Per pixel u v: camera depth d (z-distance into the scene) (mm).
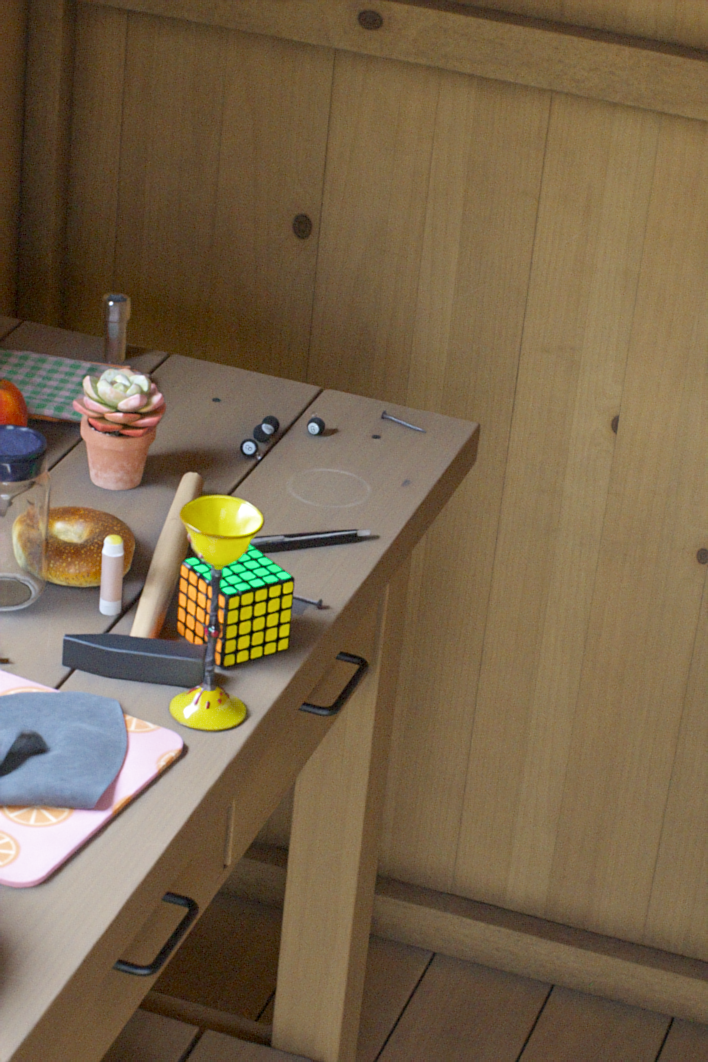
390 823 3169
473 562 2984
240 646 1997
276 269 2913
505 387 2882
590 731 3026
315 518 2220
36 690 1939
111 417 2184
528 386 2873
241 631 1991
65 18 2833
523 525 2946
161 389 2412
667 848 3059
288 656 2022
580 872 3110
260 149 2859
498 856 3140
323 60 2792
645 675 2972
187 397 2402
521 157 2765
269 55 2809
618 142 2725
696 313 2773
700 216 2727
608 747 3027
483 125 2764
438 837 3155
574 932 3134
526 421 2892
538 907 3151
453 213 2817
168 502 2223
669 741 2998
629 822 3059
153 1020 2669
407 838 3170
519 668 3023
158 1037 2646
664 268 2764
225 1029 2702
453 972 3146
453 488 2361
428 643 3048
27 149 2905
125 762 1867
